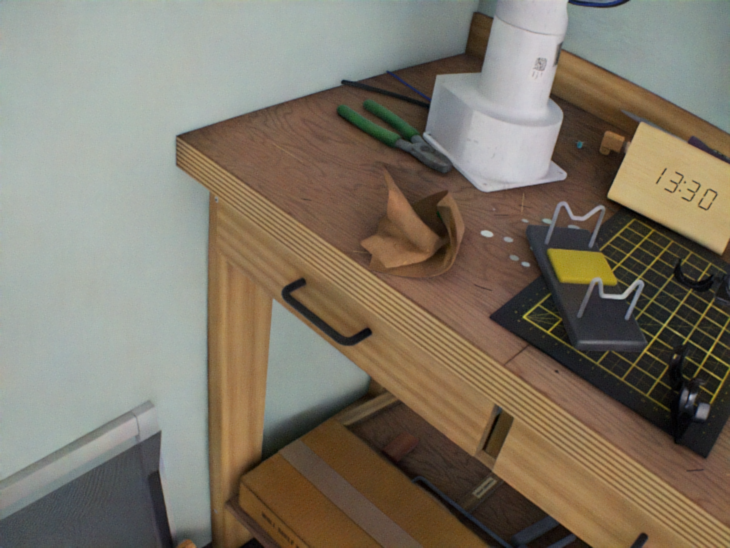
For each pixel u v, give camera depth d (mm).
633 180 799
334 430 1296
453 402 683
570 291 646
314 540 1112
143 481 1056
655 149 789
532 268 692
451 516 1183
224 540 1320
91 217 771
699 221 766
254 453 1226
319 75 923
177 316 968
